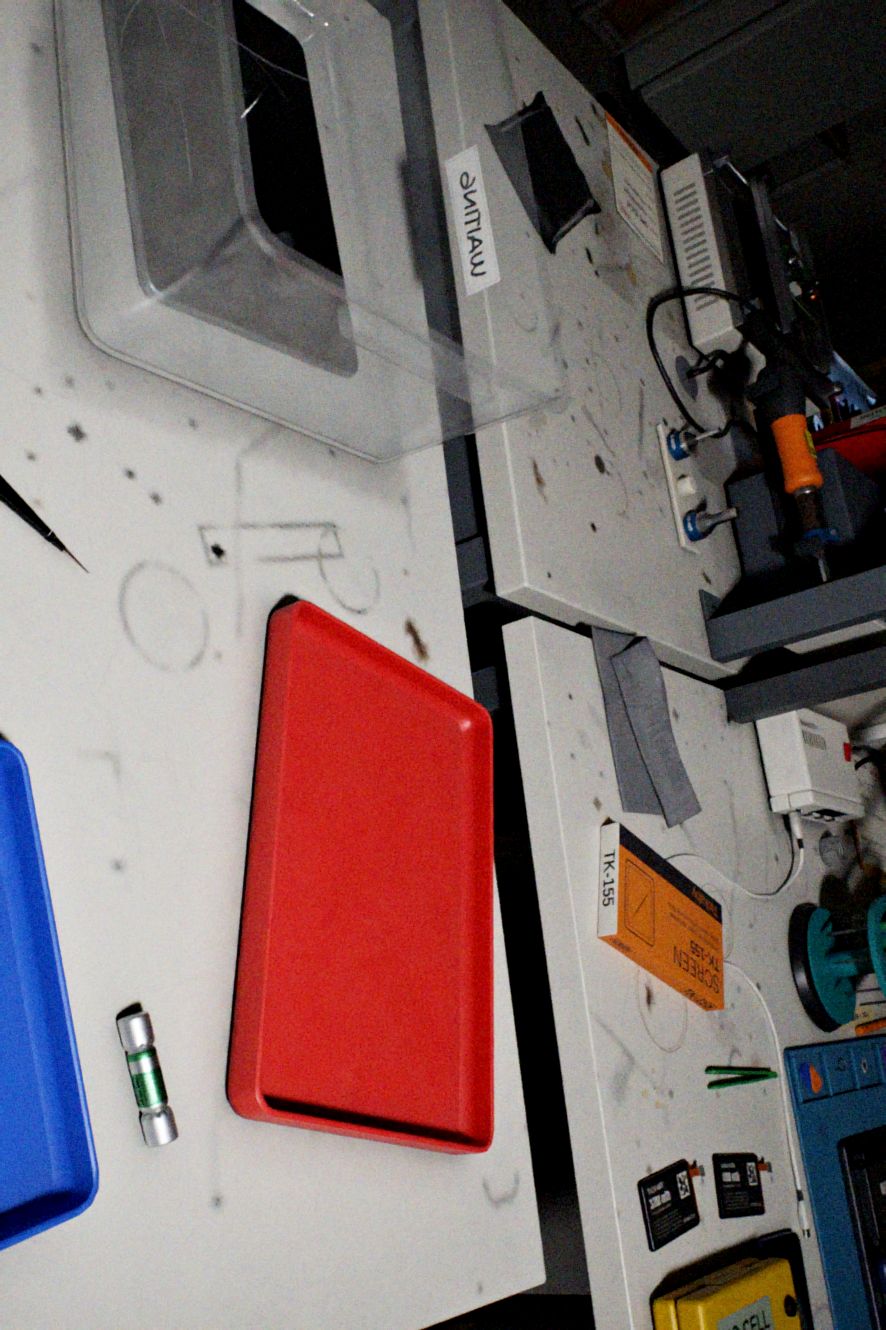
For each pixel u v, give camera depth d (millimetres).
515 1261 691
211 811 601
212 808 602
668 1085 919
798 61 3835
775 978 1125
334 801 670
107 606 584
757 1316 848
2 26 633
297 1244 570
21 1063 481
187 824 586
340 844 665
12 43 636
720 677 1259
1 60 626
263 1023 560
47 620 553
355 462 779
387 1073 645
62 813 532
